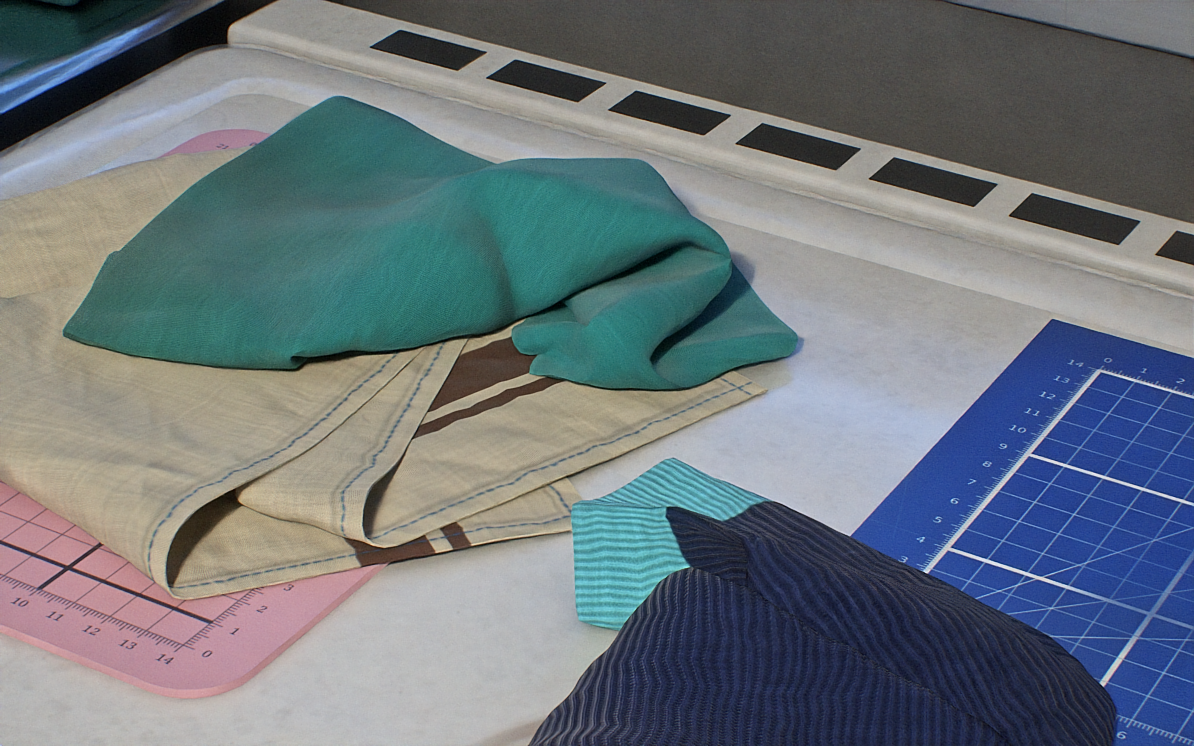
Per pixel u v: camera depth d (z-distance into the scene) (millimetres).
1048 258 757
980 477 649
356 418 657
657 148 823
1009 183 802
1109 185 855
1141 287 740
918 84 874
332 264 685
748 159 812
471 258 688
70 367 671
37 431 630
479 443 650
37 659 577
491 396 671
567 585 608
